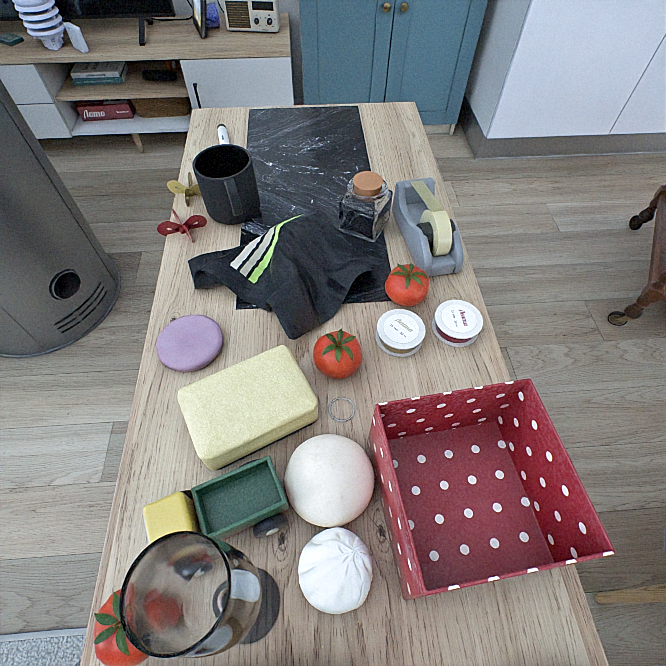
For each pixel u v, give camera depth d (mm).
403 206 632
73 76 1931
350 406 488
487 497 429
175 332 526
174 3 1965
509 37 1749
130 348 1525
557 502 378
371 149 768
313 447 418
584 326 1595
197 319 538
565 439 1348
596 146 2161
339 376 487
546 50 1713
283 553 403
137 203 1964
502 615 377
